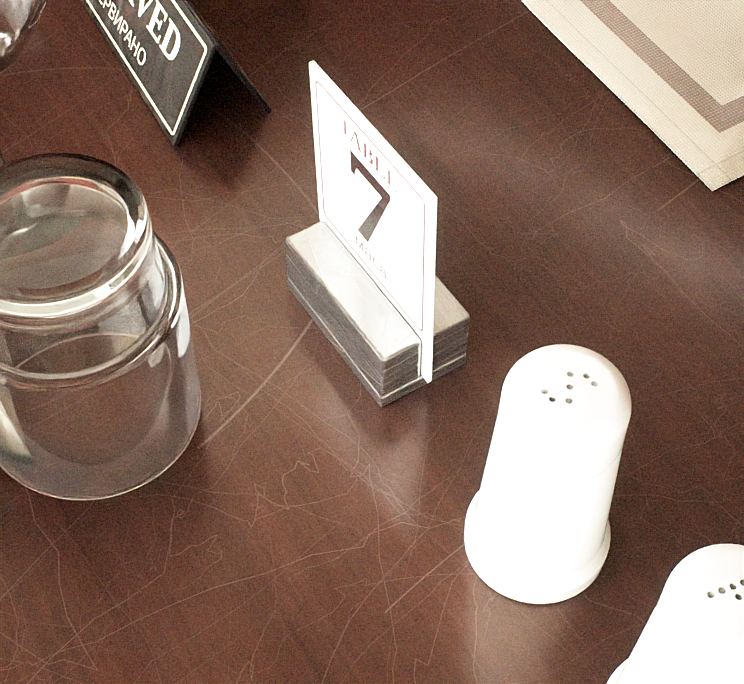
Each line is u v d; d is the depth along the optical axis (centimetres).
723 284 52.8
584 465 39.0
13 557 45.3
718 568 35.8
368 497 46.9
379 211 45.5
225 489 47.0
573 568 43.6
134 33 58.1
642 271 53.1
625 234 54.2
